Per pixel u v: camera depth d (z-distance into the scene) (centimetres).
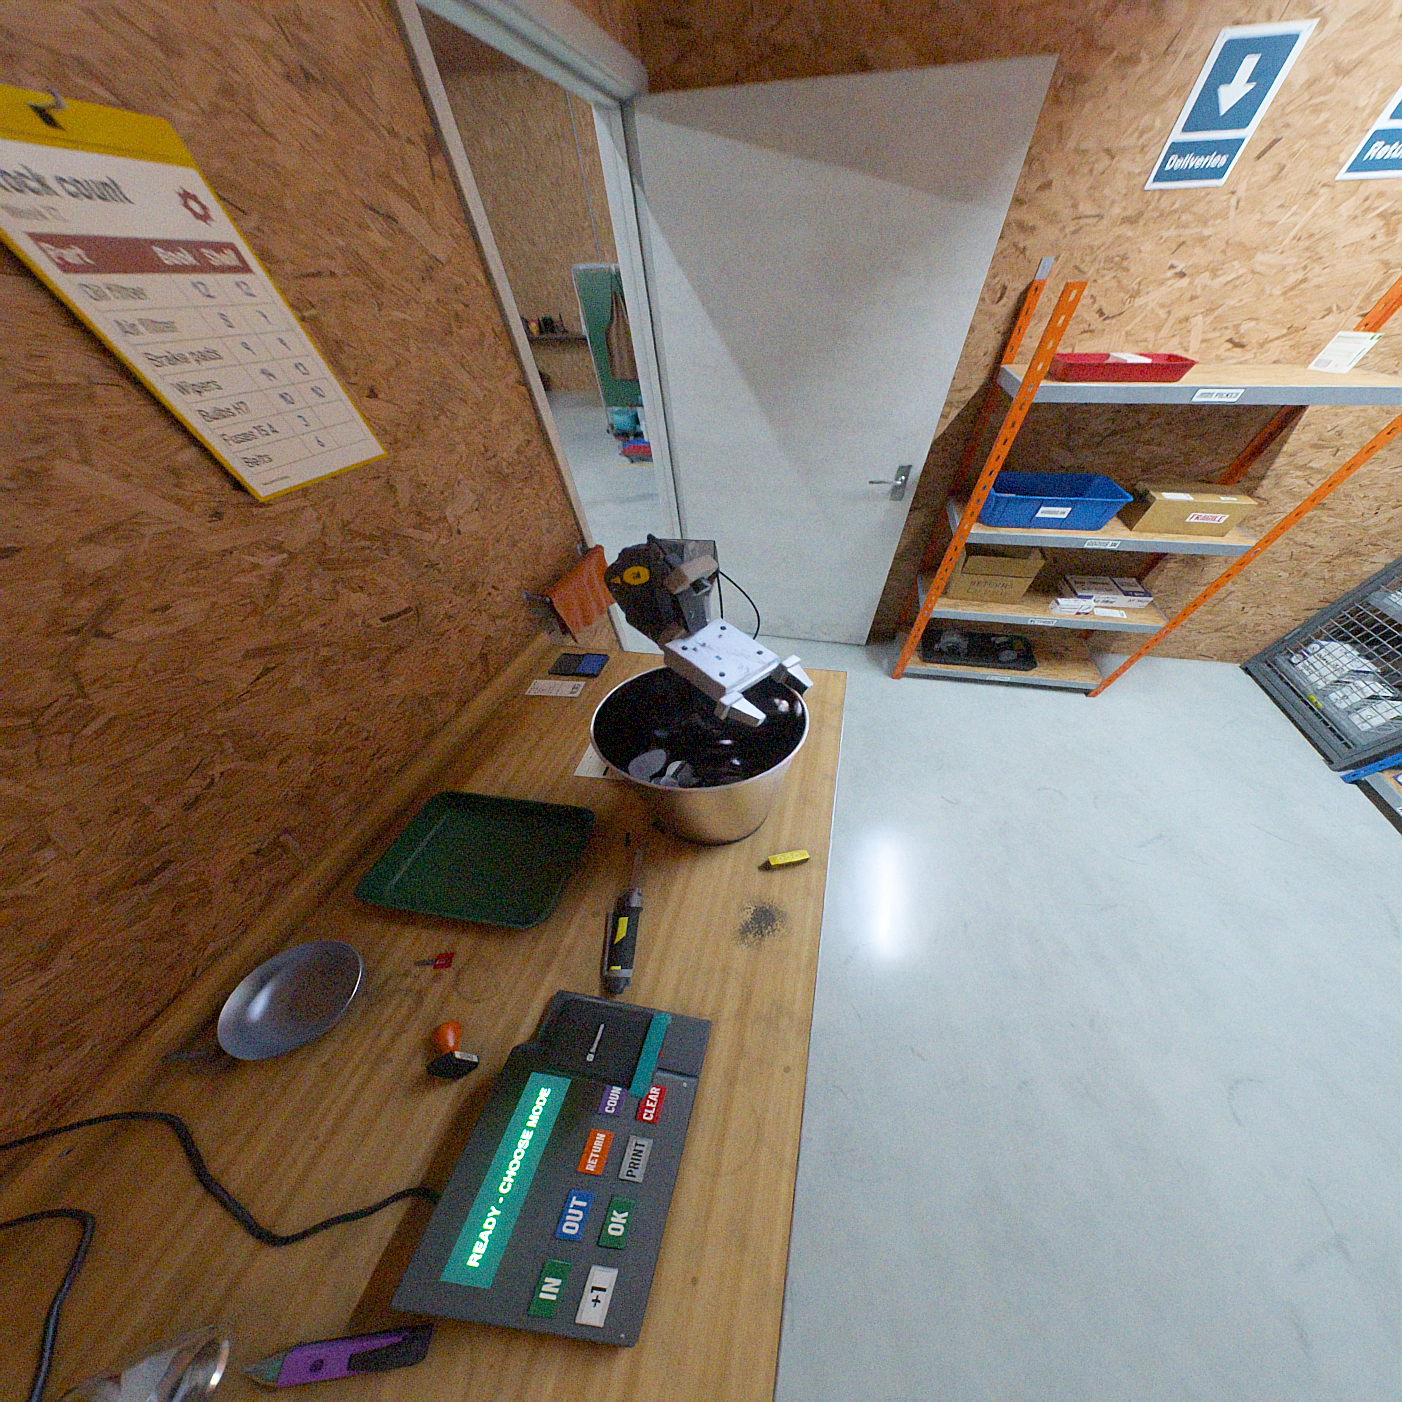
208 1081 53.4
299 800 65.0
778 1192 46.0
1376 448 119.0
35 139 35.3
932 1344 86.8
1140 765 186.5
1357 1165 102.8
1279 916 142.3
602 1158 44.8
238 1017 55.5
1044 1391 82.9
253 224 49.1
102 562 43.4
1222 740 195.4
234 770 56.8
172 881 52.9
